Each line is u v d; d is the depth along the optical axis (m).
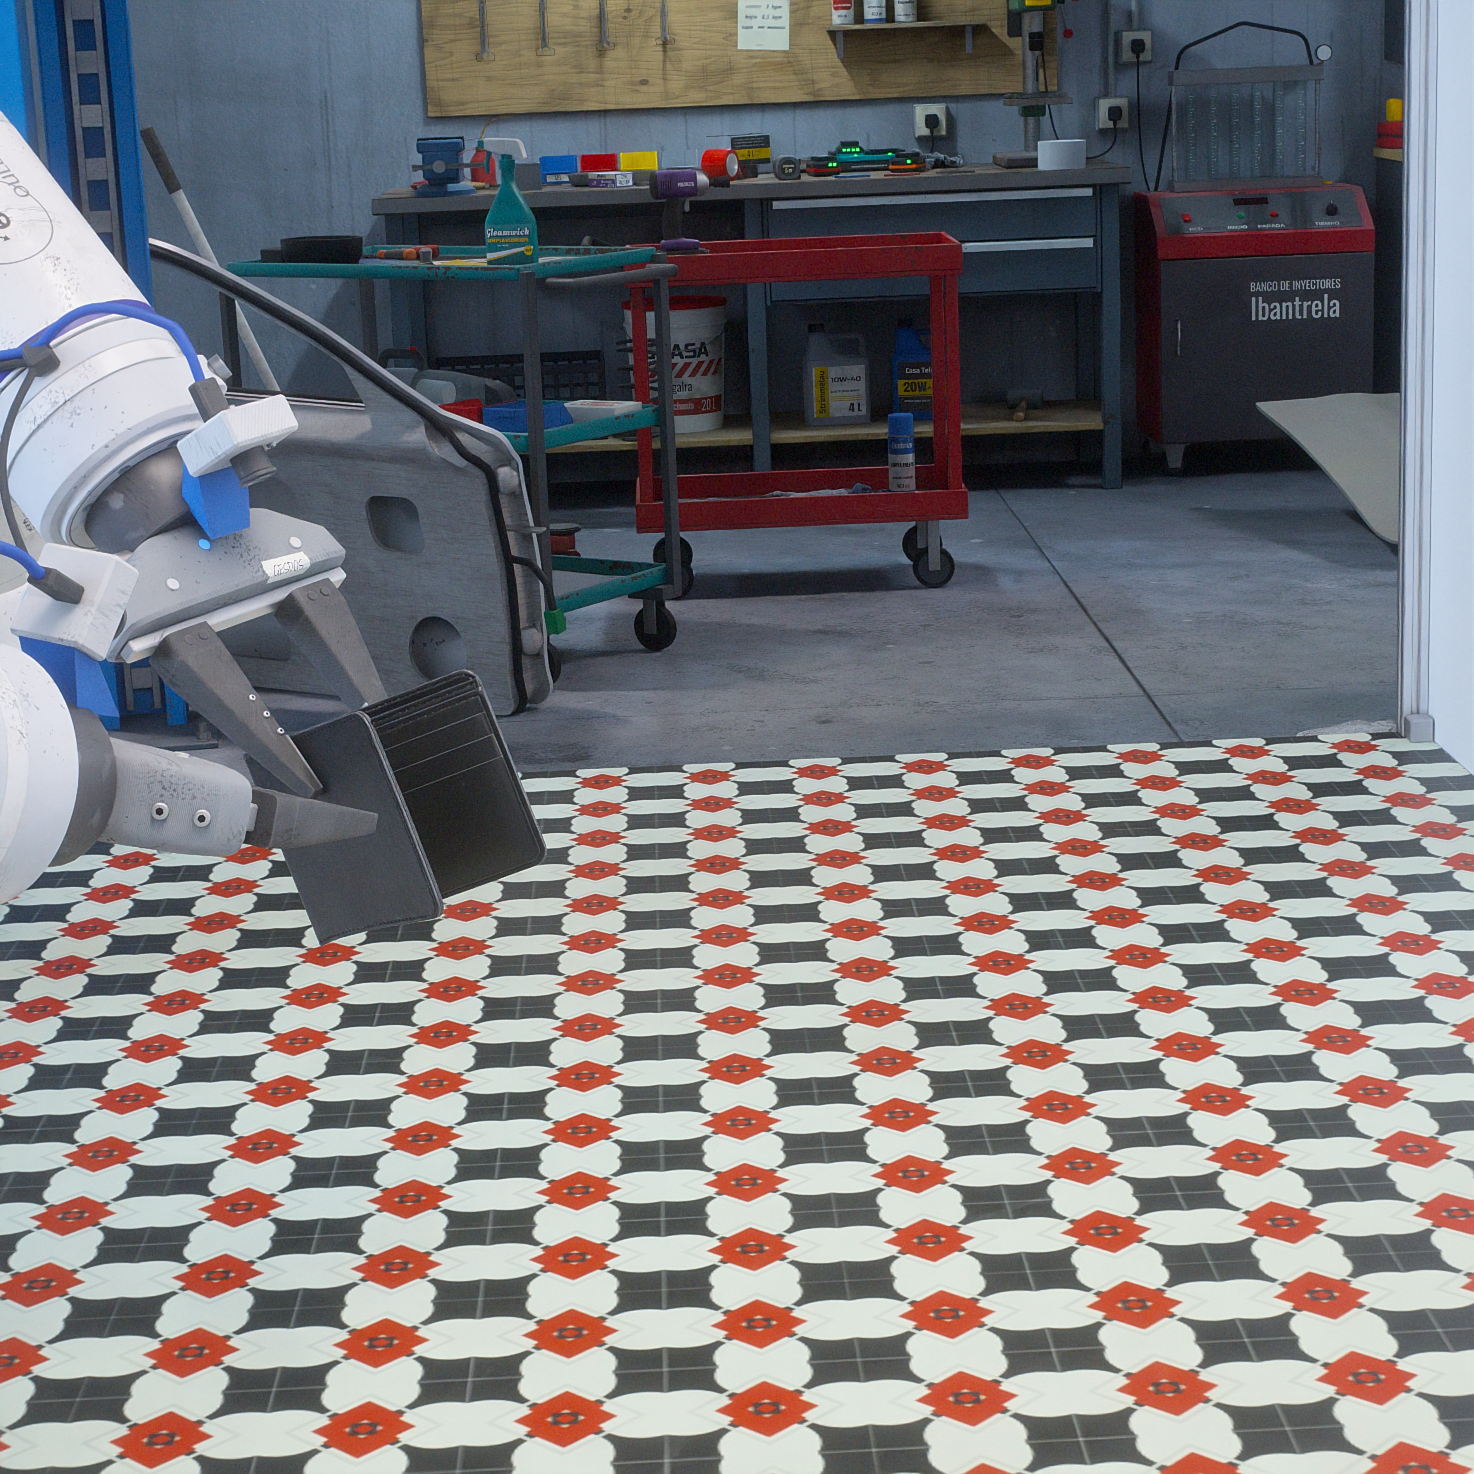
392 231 8.186
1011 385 8.936
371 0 8.632
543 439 5.953
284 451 5.934
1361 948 1.746
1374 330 8.924
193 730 5.791
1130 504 8.121
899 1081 1.556
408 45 8.664
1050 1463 1.136
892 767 2.222
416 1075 1.596
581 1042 1.637
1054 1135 1.471
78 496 1.234
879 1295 1.293
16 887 1.017
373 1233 1.384
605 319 8.862
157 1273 1.349
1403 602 2.226
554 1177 1.443
